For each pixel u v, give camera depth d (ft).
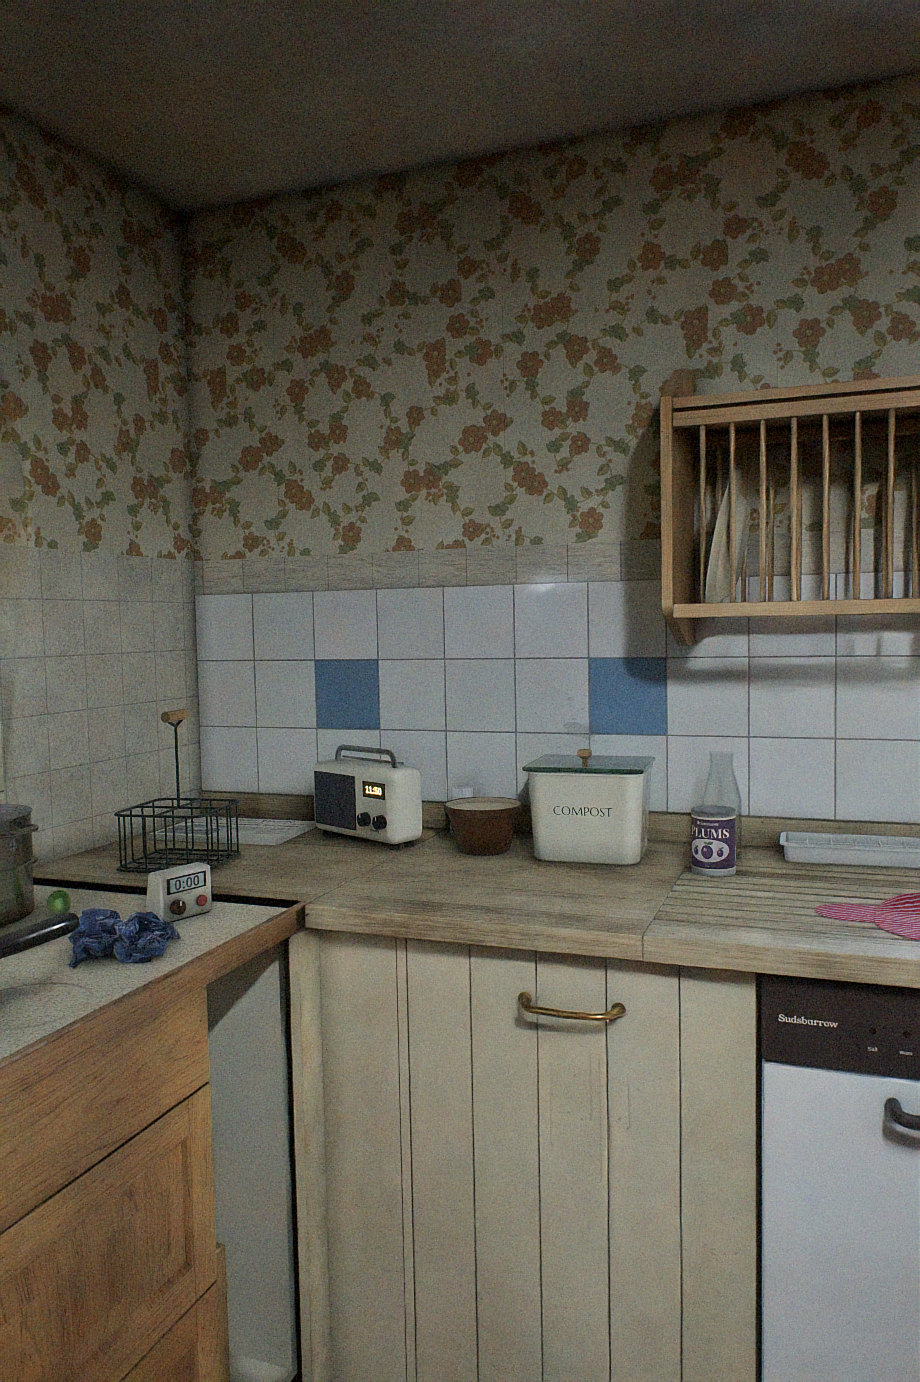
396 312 6.930
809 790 6.180
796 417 5.270
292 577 7.354
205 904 5.023
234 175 6.861
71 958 4.379
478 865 5.932
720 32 5.303
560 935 4.689
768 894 5.184
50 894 5.043
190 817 5.774
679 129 6.199
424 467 6.936
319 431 7.197
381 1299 5.300
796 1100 4.449
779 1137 4.486
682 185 6.216
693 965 4.483
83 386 6.521
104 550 6.714
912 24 5.265
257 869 5.939
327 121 6.155
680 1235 4.711
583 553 6.590
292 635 7.364
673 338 6.297
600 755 6.370
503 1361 5.069
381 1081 5.211
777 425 5.990
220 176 6.872
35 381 6.134
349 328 7.061
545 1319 4.974
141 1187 4.146
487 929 4.815
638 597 6.465
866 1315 4.408
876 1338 4.400
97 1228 3.896
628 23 5.208
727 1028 4.563
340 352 7.098
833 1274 4.445
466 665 6.906
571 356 6.529
